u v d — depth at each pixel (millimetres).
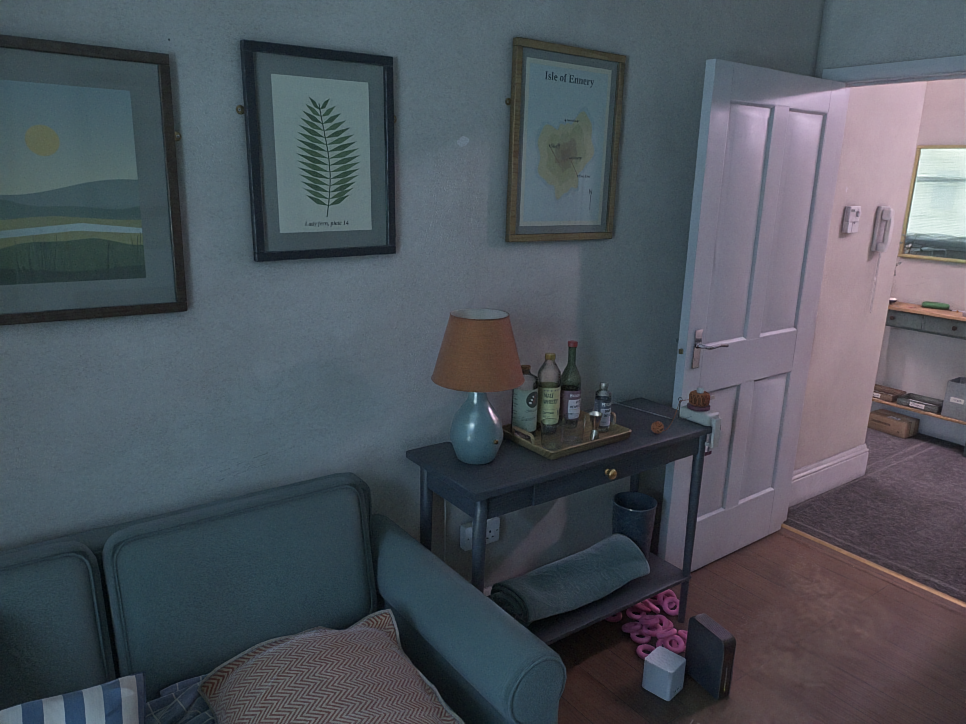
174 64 1630
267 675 1511
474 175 2168
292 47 1750
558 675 1580
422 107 2016
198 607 1637
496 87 2144
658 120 2572
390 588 1898
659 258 2741
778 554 3257
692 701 2326
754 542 3359
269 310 1889
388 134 1949
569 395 2408
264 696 1463
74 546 1536
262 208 1796
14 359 1576
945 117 4549
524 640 1588
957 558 3265
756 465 3212
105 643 1562
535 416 2309
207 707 1557
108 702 1248
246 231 1808
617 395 2776
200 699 1570
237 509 1722
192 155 1695
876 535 3458
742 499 3217
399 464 2245
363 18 1861
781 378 3185
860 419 4030
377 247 2005
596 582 2473
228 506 1725
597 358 2664
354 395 2096
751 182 2724
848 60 2938
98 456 1722
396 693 1491
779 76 2676
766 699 2344
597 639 2624
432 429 2290
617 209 2552
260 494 1889
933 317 4525
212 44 1667
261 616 1729
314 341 1984
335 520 1838
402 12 1919
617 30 2368
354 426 2119
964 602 2918
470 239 2212
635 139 2527
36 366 1604
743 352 2941
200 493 1890
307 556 1789
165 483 1831
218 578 1665
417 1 1937
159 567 1593
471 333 1980
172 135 1639
